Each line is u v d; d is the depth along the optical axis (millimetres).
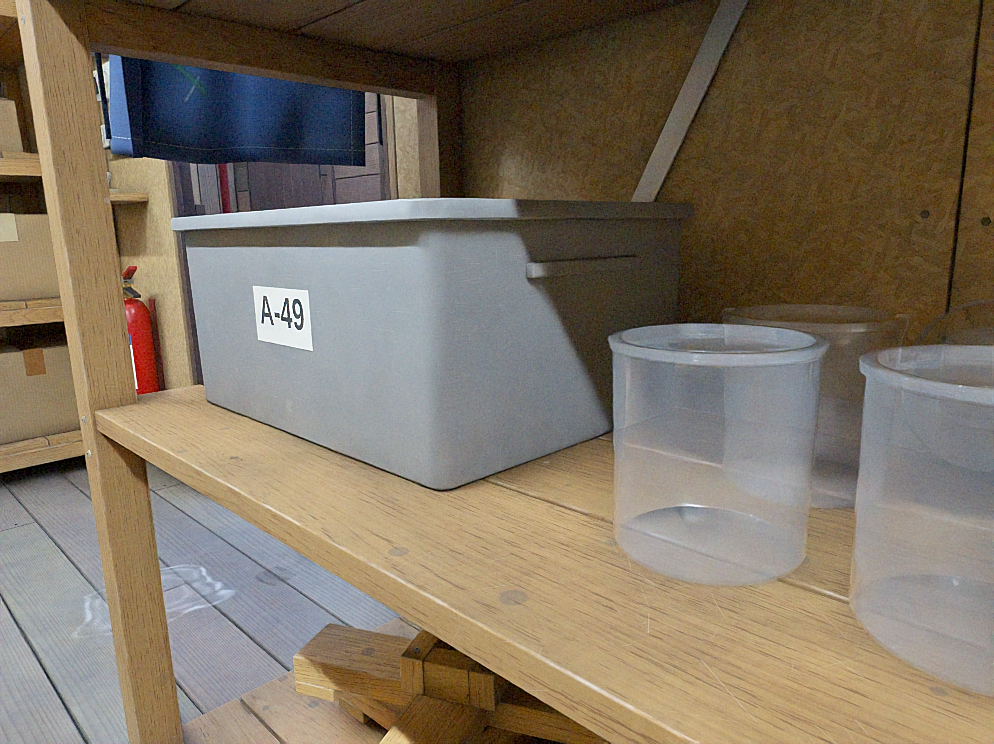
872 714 230
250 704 843
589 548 354
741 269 697
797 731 223
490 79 895
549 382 487
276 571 1430
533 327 468
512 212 424
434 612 310
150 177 1777
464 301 420
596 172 802
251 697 856
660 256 564
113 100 804
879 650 264
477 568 336
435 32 775
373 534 377
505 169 902
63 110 616
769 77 647
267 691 867
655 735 230
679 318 756
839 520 380
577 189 825
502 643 280
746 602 300
